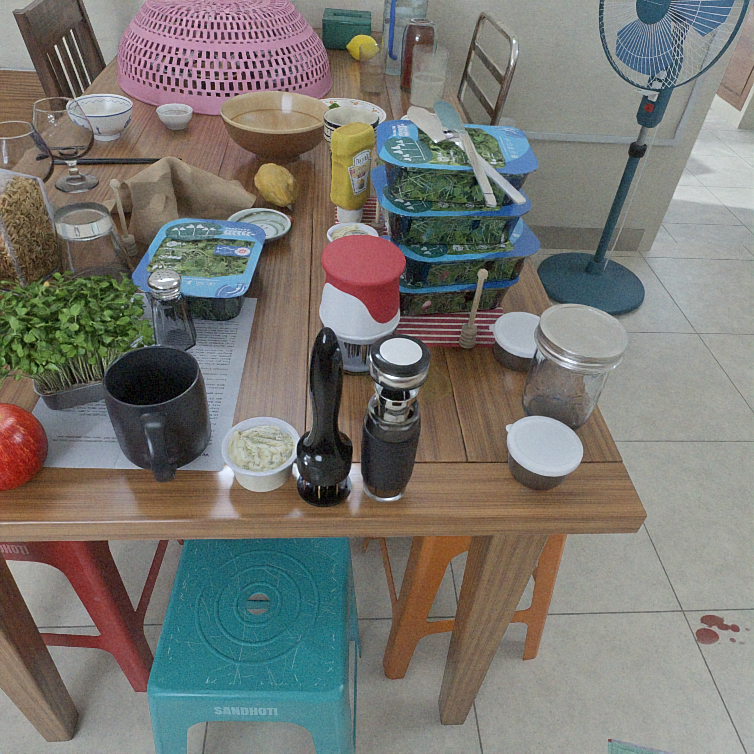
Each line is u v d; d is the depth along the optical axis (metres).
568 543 1.462
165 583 1.316
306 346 0.761
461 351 0.775
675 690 1.225
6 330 0.584
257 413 0.671
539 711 1.177
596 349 0.598
